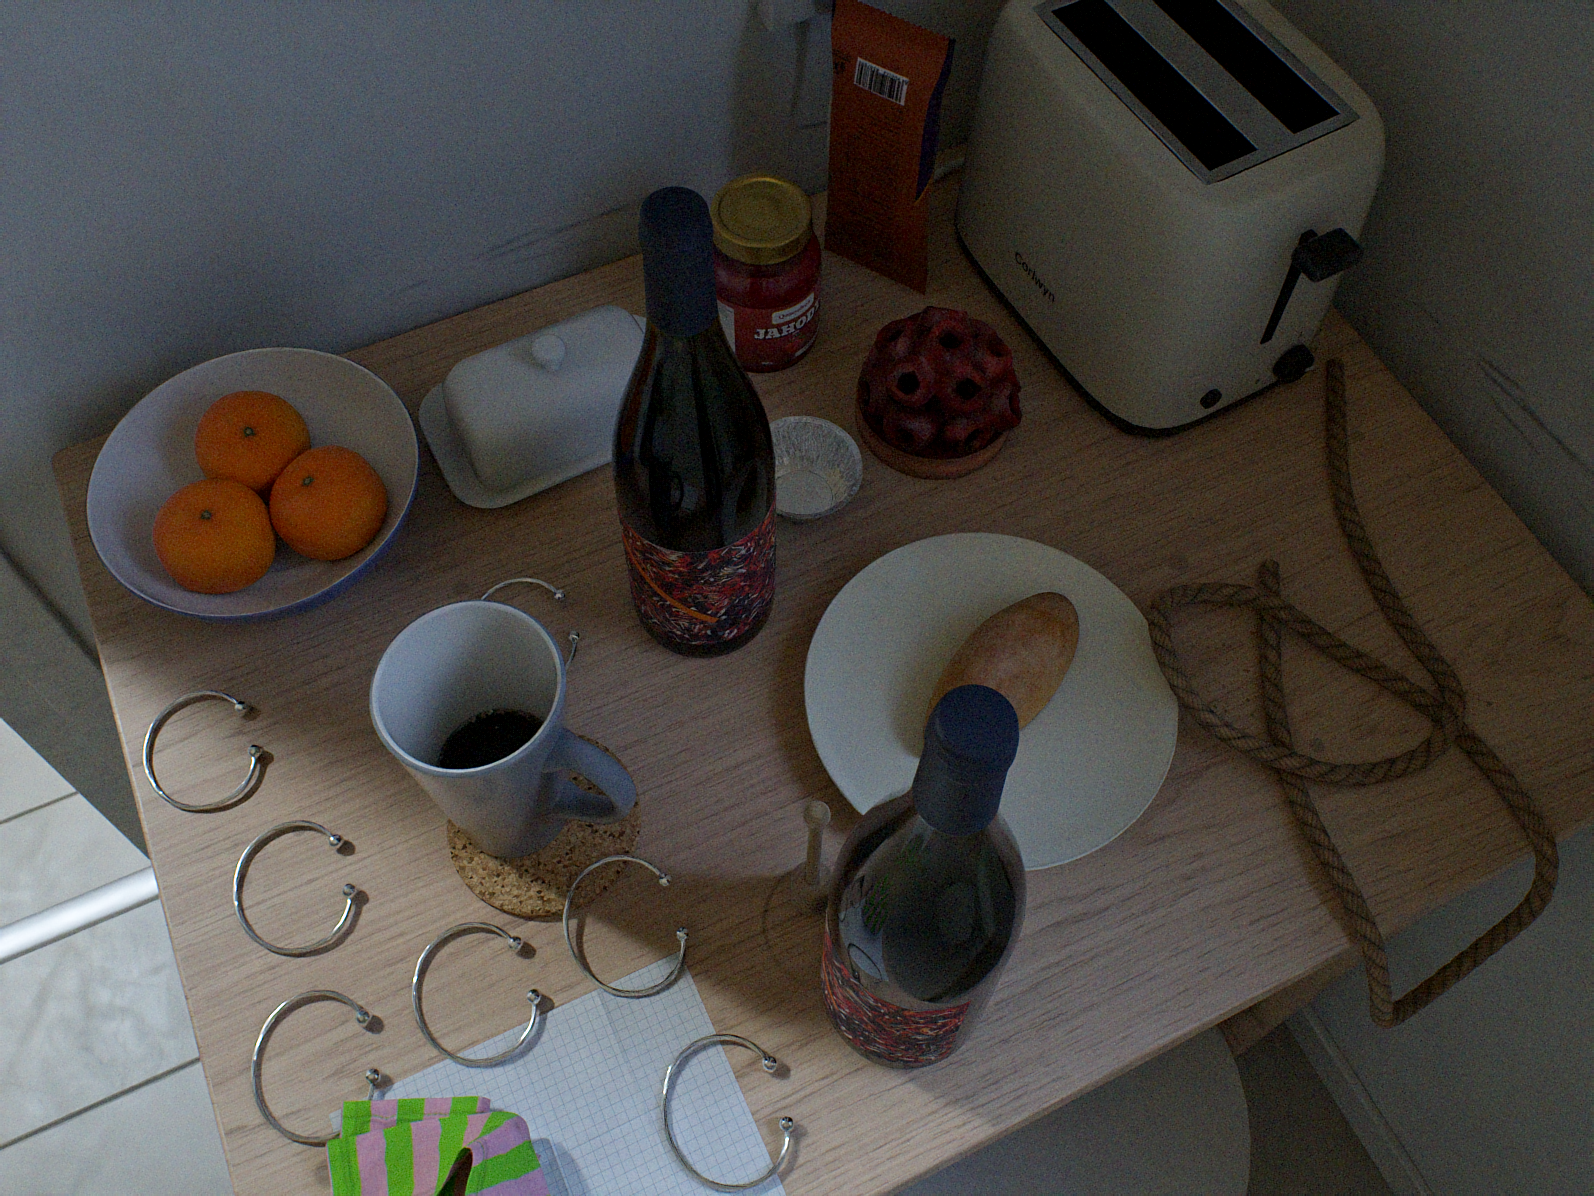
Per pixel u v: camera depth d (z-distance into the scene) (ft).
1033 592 2.624
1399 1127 4.290
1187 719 2.529
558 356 2.660
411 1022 2.238
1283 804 2.447
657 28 2.703
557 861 2.357
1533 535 2.744
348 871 2.364
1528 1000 3.469
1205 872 2.382
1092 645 2.570
